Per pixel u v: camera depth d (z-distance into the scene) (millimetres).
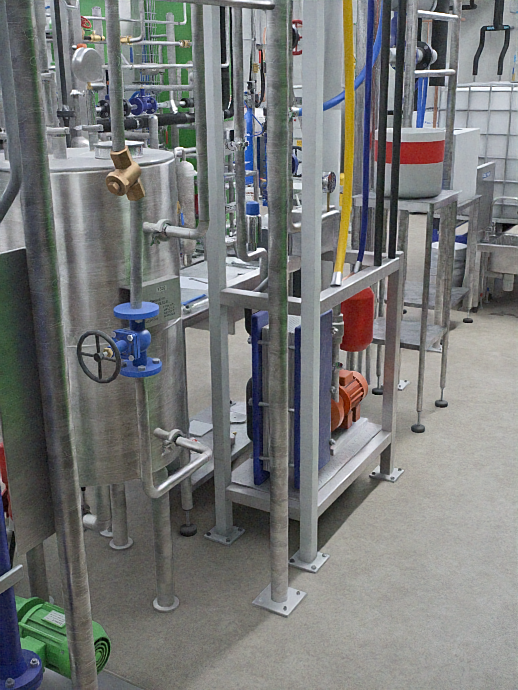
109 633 2655
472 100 6110
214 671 2481
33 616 2239
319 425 3073
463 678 2437
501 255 5829
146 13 6508
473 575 2927
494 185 6207
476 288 5962
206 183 2112
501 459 3782
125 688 2293
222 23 6441
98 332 1839
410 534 3189
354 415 3563
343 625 2676
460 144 5045
